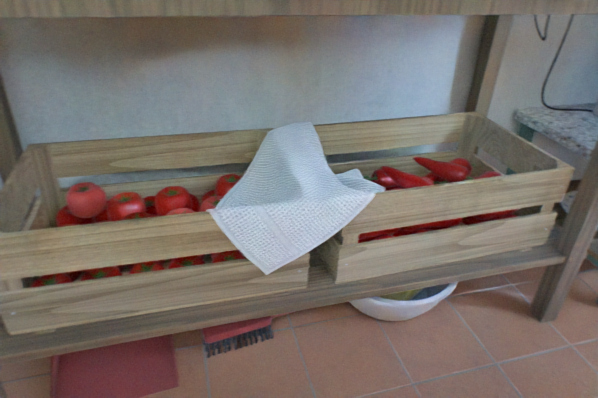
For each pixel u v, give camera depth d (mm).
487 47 1144
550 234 1041
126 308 757
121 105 1011
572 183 1435
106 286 724
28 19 881
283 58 1060
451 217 860
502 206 889
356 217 788
